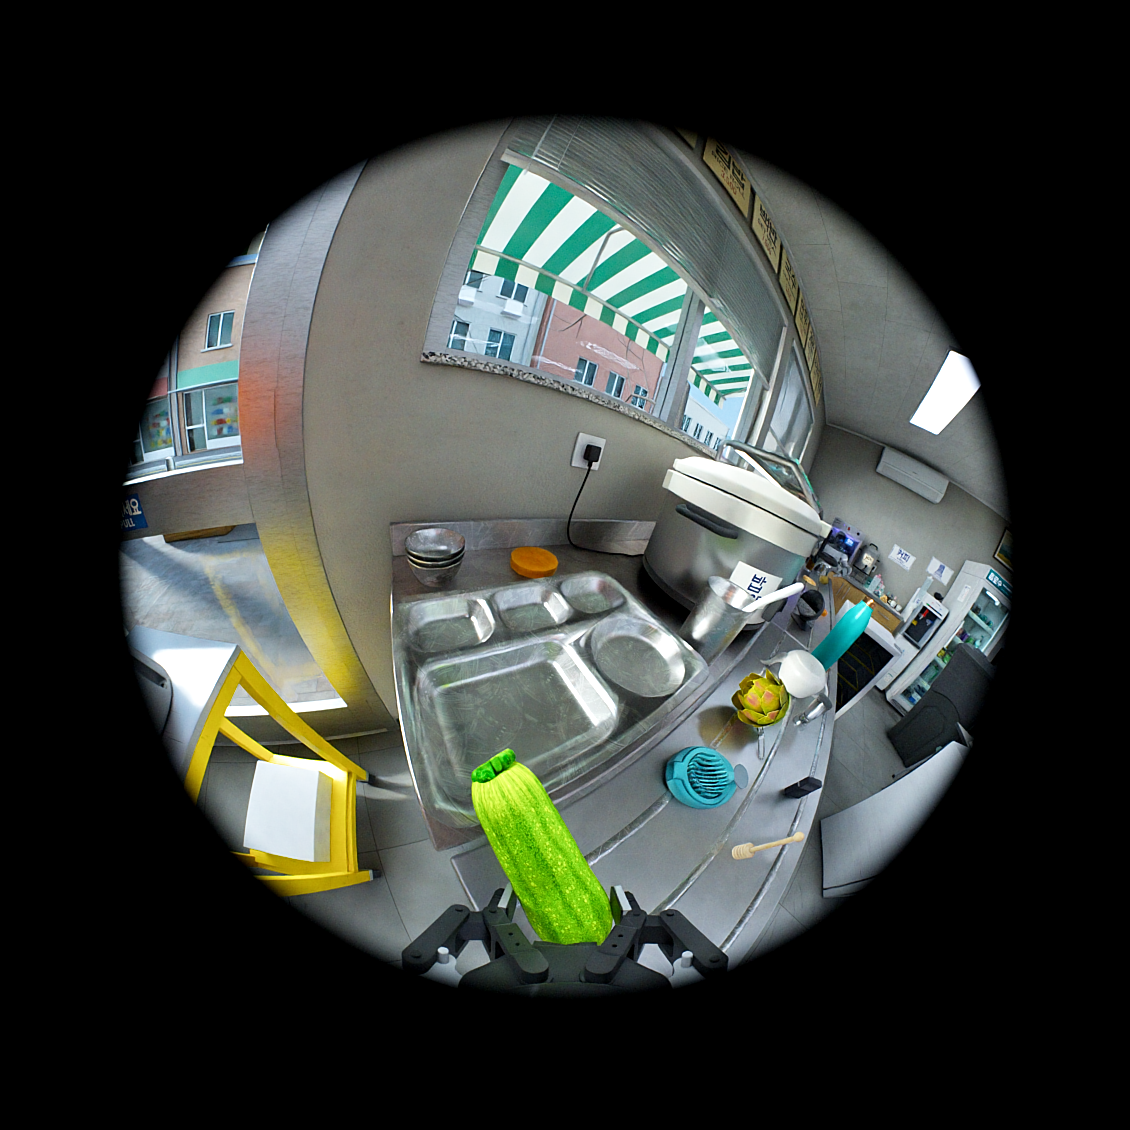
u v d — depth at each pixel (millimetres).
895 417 984
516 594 416
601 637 387
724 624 340
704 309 560
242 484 228
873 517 1802
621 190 211
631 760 274
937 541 1043
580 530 711
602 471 676
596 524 732
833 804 552
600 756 199
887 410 1009
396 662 233
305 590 396
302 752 504
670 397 730
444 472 462
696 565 484
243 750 337
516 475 553
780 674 446
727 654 432
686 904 96
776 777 236
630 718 244
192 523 167
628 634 413
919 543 1267
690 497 483
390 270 194
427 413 382
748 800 208
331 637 470
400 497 436
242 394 161
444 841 119
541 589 438
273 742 453
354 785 435
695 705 372
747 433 1102
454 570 415
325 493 342
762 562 403
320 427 282
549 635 337
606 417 586
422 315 274
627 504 802
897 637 1318
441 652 266
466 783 168
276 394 202
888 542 1646
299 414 245
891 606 1474
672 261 382
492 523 554
